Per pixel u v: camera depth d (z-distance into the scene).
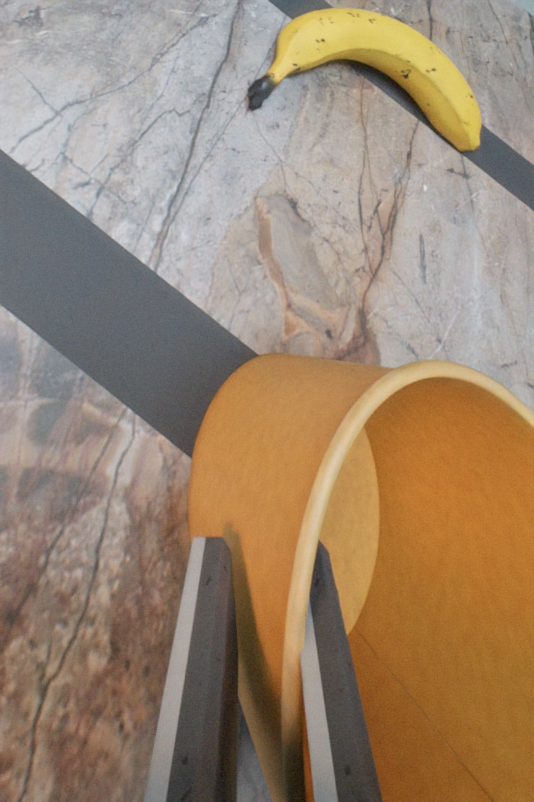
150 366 0.143
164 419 0.137
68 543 0.116
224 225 0.178
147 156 0.181
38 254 0.147
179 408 0.140
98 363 0.138
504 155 0.272
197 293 0.161
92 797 0.097
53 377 0.132
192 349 0.150
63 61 0.189
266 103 0.220
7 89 0.173
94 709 0.103
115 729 0.103
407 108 0.260
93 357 0.138
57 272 0.147
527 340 0.206
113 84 0.192
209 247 0.171
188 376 0.146
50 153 0.166
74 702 0.103
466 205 0.237
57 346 0.136
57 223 0.154
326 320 0.174
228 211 0.182
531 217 0.252
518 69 0.334
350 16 0.234
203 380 0.147
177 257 0.164
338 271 0.187
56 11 0.201
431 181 0.236
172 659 0.065
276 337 0.163
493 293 0.213
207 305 0.160
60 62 0.188
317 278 0.182
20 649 0.104
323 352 0.167
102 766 0.100
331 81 0.247
